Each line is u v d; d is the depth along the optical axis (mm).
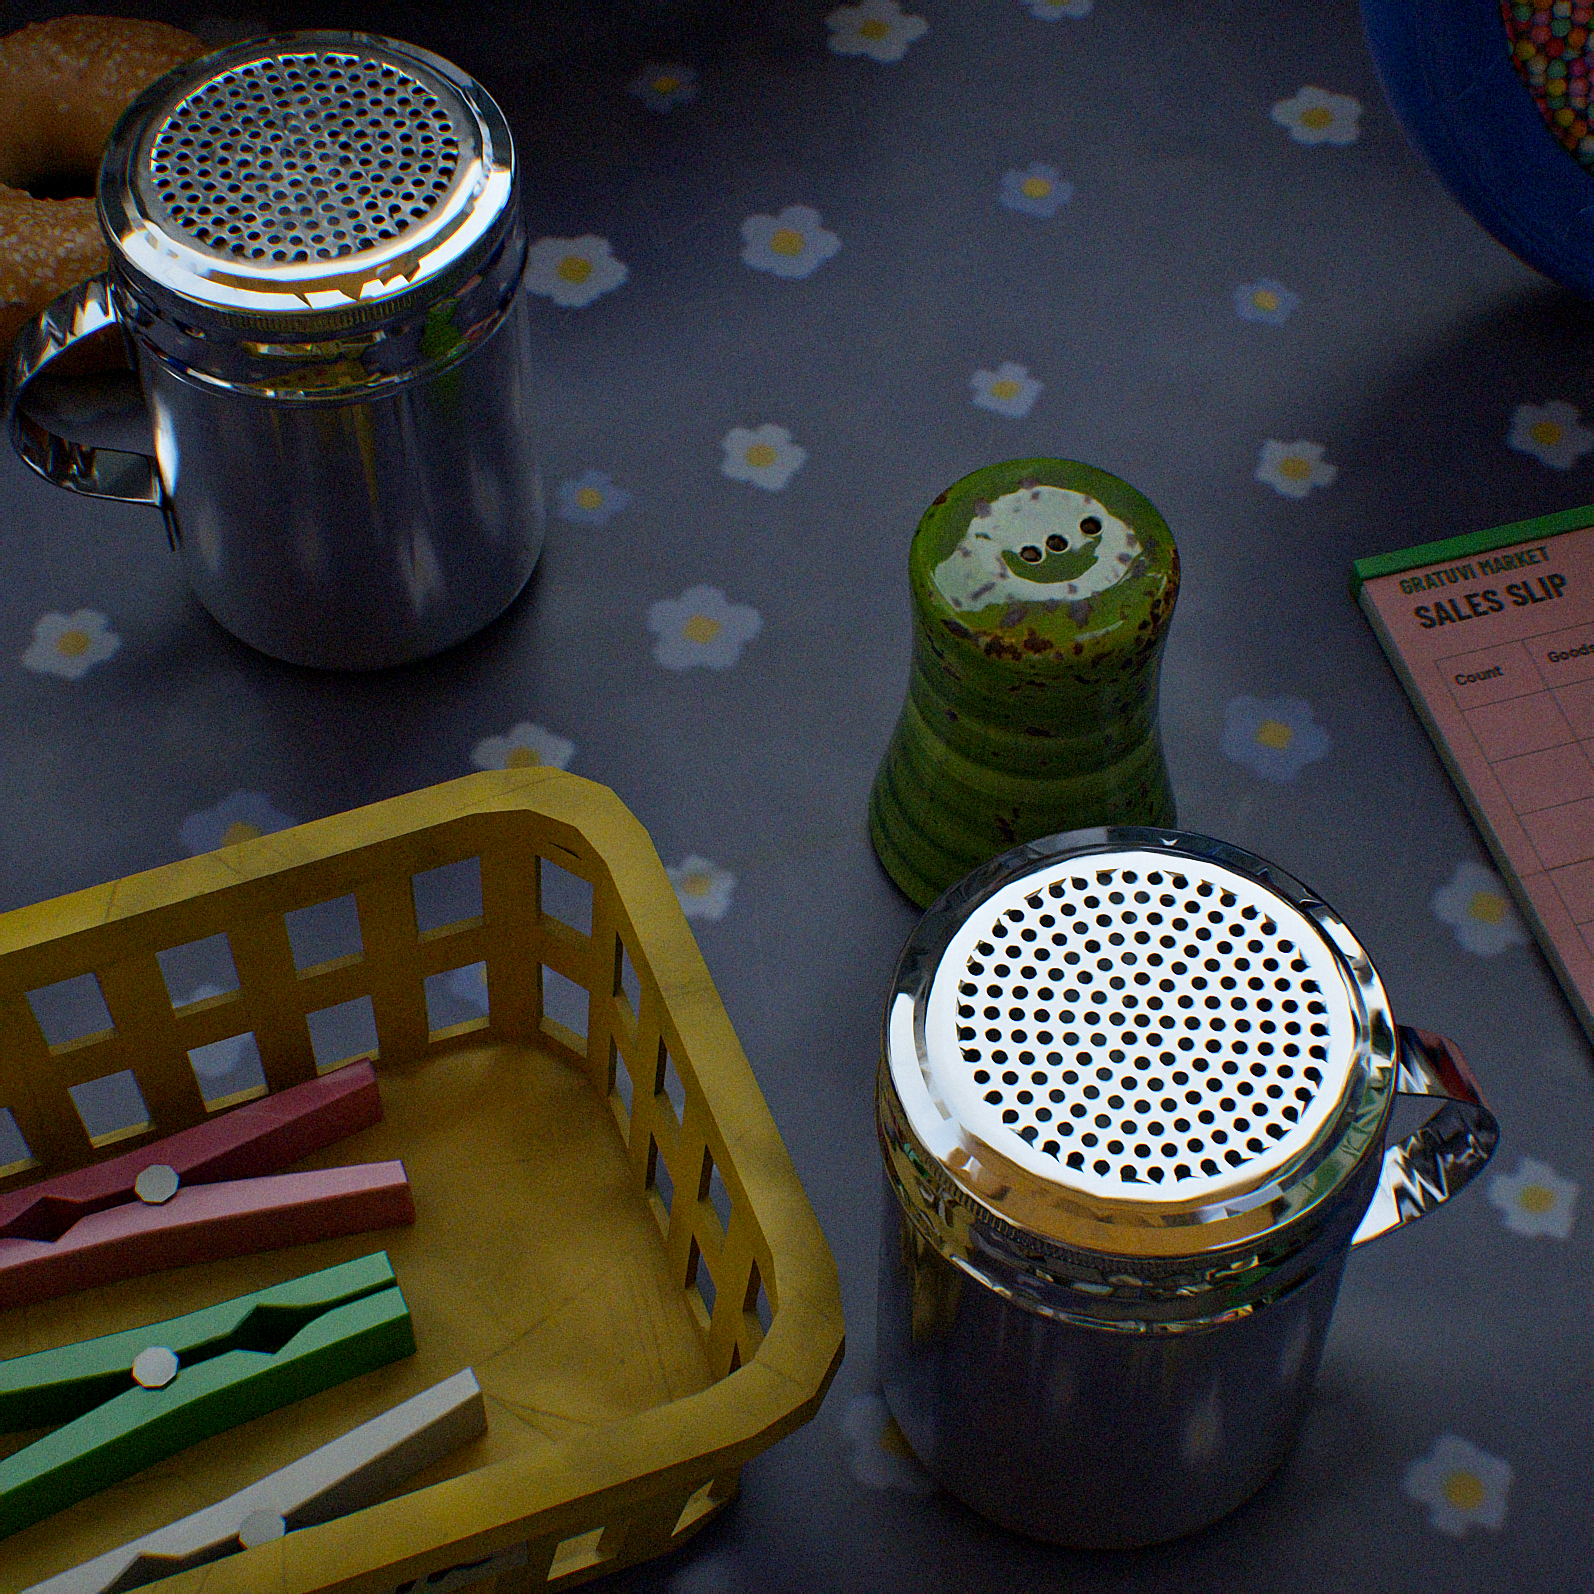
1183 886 460
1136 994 434
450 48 692
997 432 626
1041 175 669
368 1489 485
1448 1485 496
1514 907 560
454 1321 507
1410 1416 503
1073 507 516
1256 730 583
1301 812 572
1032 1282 425
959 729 525
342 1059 533
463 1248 515
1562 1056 542
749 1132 468
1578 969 546
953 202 664
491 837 507
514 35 695
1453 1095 461
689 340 641
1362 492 617
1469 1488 496
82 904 492
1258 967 437
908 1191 437
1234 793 575
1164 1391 443
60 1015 546
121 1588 472
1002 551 511
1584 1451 499
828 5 701
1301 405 631
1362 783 576
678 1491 467
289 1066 526
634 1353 504
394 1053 533
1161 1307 423
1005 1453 466
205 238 520
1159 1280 418
